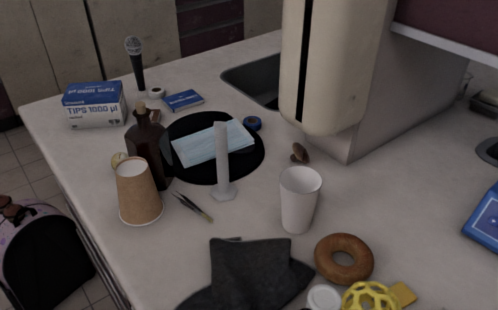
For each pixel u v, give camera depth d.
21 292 1.452
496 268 0.697
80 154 0.950
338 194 0.843
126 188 0.726
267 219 0.787
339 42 0.650
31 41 2.373
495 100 1.091
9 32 2.280
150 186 0.749
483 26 0.617
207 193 0.845
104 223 0.778
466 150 0.963
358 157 0.930
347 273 0.651
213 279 0.652
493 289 0.664
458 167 0.912
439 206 0.815
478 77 1.260
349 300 0.622
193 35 3.033
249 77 1.365
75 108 0.995
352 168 0.910
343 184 0.867
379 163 0.924
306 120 0.756
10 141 2.518
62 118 1.074
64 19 2.424
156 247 0.732
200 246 0.734
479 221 0.727
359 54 0.693
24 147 2.468
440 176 0.888
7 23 2.252
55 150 0.962
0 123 2.565
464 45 0.650
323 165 0.918
